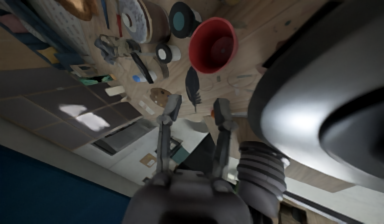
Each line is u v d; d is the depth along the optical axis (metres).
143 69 0.308
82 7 0.307
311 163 0.061
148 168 3.681
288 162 0.367
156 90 0.552
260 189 0.299
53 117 3.833
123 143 3.427
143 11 0.196
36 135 2.141
